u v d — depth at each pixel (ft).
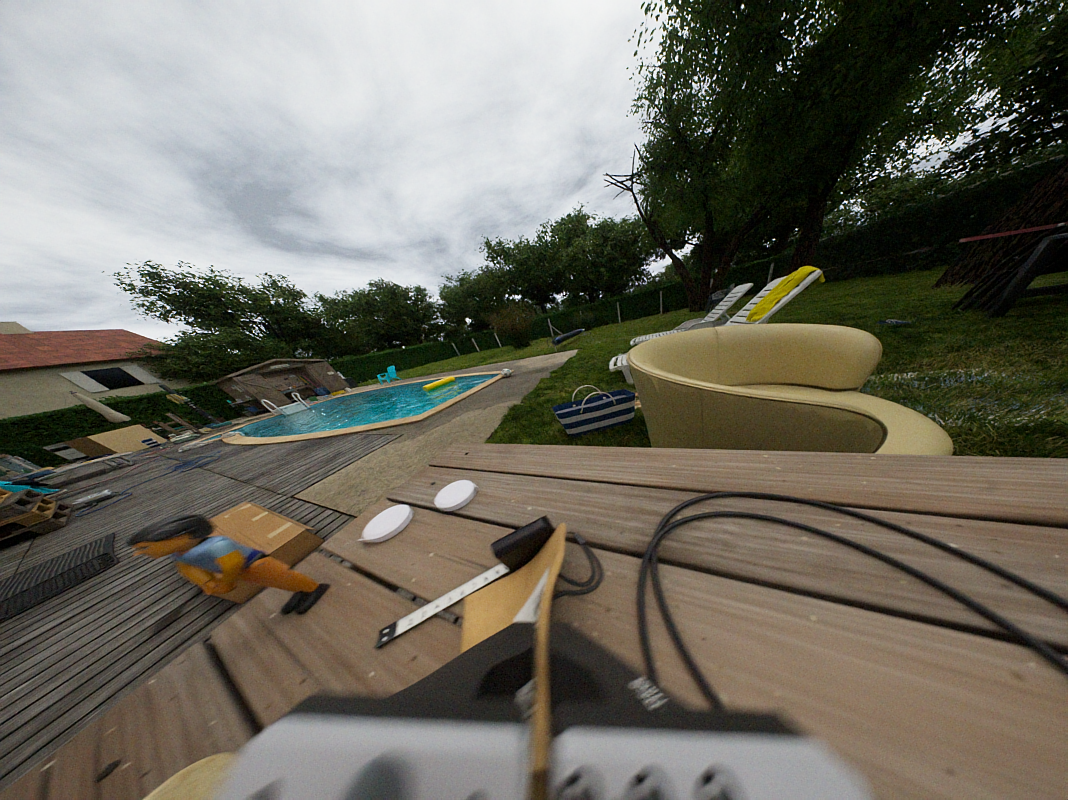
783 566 0.471
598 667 0.201
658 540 0.558
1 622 3.382
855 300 12.883
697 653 0.384
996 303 5.867
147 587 3.428
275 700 0.446
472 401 10.231
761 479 0.688
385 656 0.475
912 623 0.364
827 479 0.639
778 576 0.457
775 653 0.366
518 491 0.880
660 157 19.798
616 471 0.867
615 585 0.506
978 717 0.283
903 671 0.325
